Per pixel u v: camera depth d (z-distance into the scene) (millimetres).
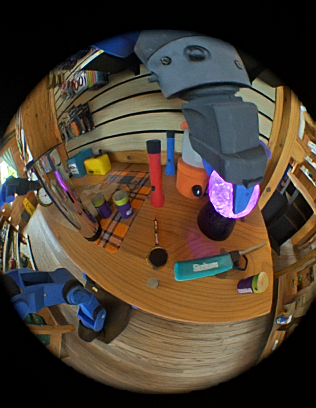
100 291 561
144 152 398
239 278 135
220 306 109
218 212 168
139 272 162
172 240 202
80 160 363
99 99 200
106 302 509
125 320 442
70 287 224
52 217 244
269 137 140
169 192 296
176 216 240
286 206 562
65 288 200
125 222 228
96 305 380
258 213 234
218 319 93
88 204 272
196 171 211
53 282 166
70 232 211
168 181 332
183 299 129
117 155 443
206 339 355
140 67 98
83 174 412
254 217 225
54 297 133
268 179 216
